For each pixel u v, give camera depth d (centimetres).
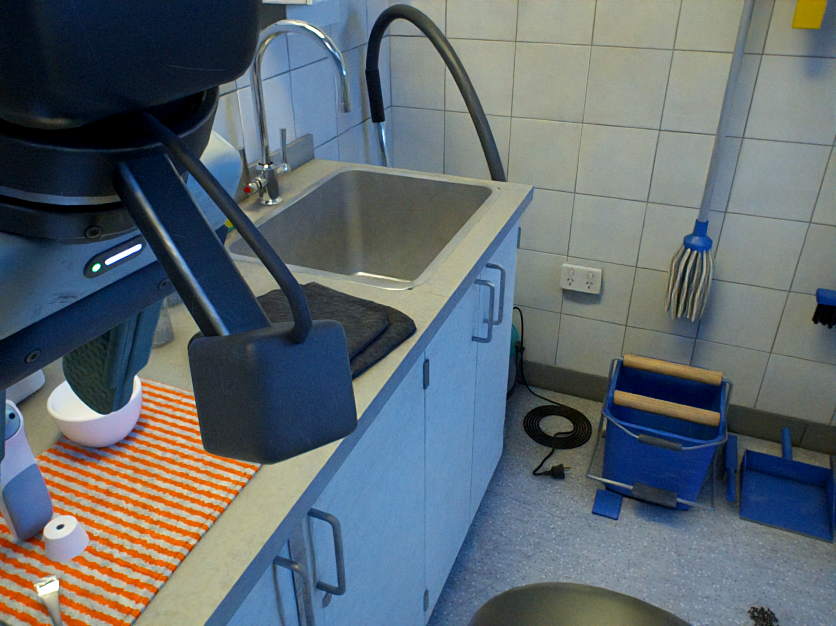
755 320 194.9
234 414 12.5
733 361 203.3
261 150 137.1
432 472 125.9
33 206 14.1
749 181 178.6
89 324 18.5
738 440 210.2
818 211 175.4
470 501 161.9
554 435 211.4
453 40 191.9
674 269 186.8
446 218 156.3
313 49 162.2
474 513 168.8
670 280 188.6
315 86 166.1
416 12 163.2
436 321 102.6
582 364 224.3
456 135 204.6
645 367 193.8
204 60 14.0
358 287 109.9
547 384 232.2
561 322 220.1
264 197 141.1
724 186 181.5
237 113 140.2
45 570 62.5
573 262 208.8
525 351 230.8
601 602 20.2
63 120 12.0
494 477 197.9
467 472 153.0
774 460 193.8
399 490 109.6
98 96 12.2
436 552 140.0
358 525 95.3
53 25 11.0
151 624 58.0
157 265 19.5
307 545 80.7
